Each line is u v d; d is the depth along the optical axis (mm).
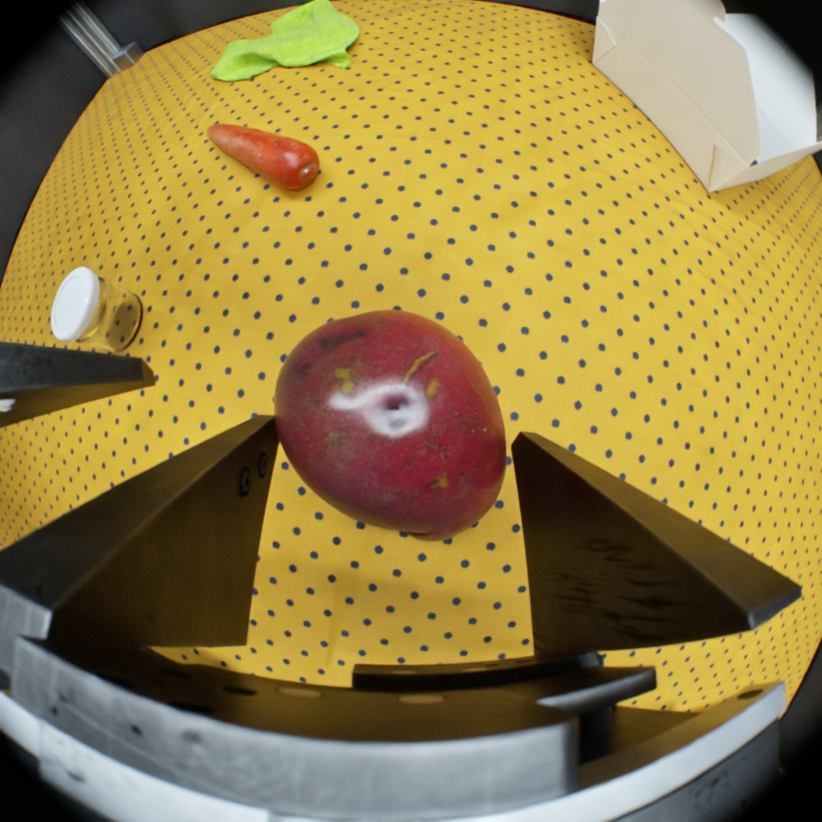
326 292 234
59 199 272
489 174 232
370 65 248
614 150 228
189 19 253
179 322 241
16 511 249
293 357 104
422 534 113
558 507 87
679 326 216
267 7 265
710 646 196
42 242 269
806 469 198
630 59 185
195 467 64
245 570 83
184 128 259
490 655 212
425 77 243
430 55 245
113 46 241
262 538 227
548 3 235
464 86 240
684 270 218
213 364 236
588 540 71
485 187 232
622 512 60
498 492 116
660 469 212
